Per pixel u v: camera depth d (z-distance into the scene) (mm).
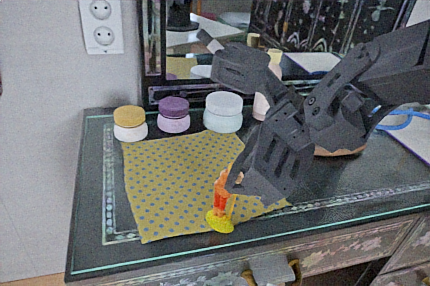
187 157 555
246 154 315
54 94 657
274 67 654
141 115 567
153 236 408
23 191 784
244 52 282
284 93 280
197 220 437
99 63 644
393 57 204
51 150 736
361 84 233
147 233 411
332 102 252
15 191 778
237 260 439
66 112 689
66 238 928
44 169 762
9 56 589
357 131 240
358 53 226
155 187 486
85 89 669
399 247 578
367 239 517
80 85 661
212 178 514
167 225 425
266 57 282
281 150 285
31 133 696
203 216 444
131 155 547
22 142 703
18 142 700
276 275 504
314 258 504
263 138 279
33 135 700
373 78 213
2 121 661
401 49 201
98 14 567
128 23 612
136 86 697
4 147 698
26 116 669
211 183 503
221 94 642
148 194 472
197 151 573
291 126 283
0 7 537
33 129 691
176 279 427
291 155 290
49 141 720
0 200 782
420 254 632
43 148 727
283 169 271
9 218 824
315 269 531
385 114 248
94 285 385
